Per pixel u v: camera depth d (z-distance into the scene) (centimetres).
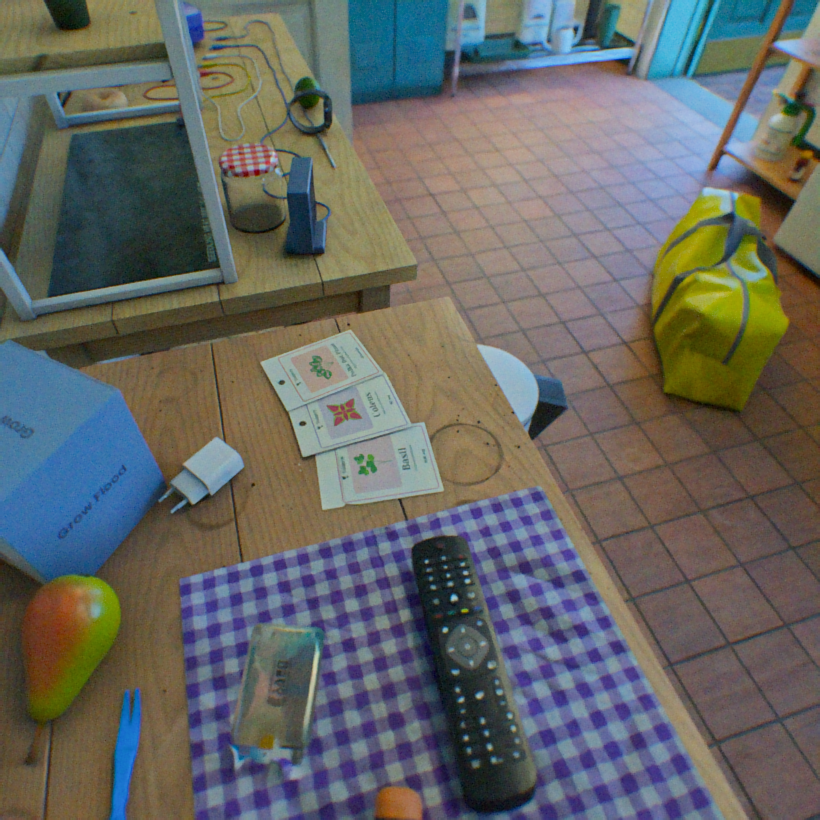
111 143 104.9
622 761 39.2
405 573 48.3
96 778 38.9
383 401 60.6
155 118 112.4
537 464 55.6
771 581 140.0
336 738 40.3
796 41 233.7
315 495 53.5
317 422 58.9
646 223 244.7
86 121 110.5
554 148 289.8
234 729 40.6
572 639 44.6
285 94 119.5
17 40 57.5
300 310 85.9
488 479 54.5
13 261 91.4
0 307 83.0
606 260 227.0
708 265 182.0
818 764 114.9
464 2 322.3
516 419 59.3
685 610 135.6
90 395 43.2
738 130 302.4
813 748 116.7
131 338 81.1
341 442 57.0
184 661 43.9
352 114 317.7
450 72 357.7
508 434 58.0
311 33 201.3
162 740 40.4
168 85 122.7
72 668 39.9
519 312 206.7
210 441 54.9
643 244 234.2
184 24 103.3
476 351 65.9
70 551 44.8
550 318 204.5
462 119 312.6
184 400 61.3
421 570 46.3
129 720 41.1
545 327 201.4
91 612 40.7
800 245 216.7
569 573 48.2
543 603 46.5
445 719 41.0
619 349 193.9
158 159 100.6
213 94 119.9
